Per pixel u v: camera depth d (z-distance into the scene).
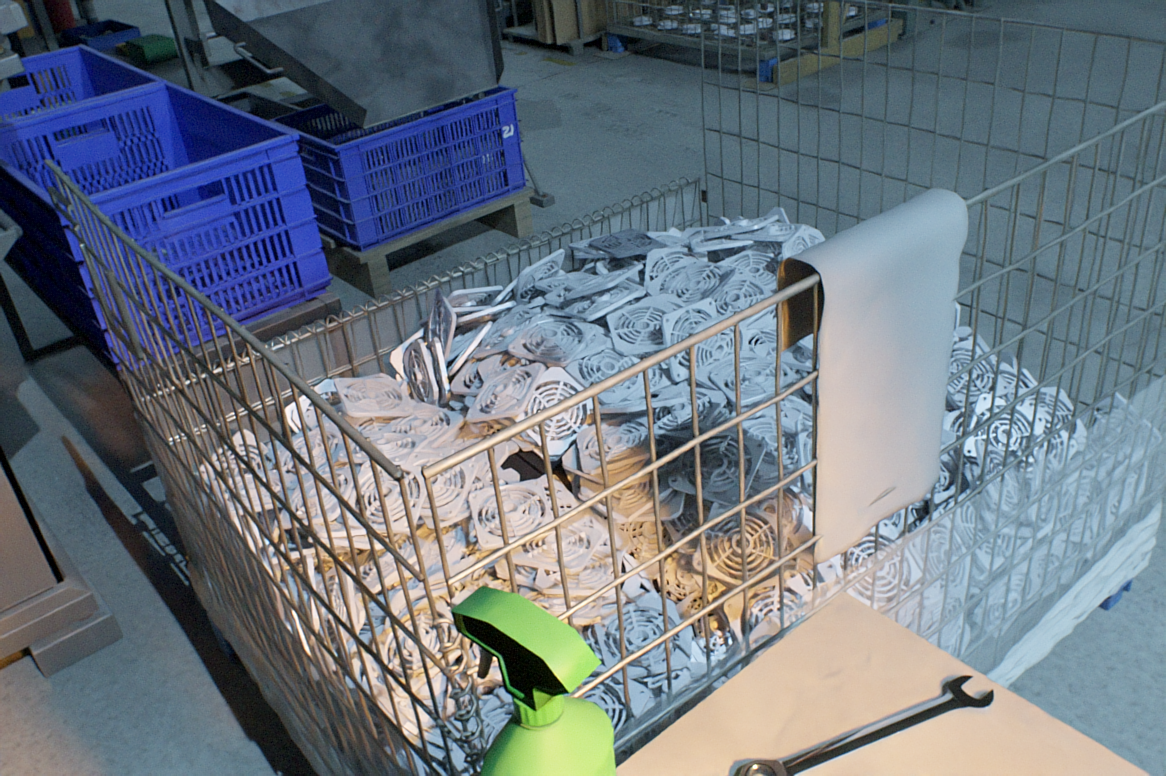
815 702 0.850
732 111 4.109
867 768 0.792
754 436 1.445
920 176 3.353
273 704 1.544
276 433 0.937
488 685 1.262
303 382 0.815
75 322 1.923
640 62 4.858
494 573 1.401
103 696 1.775
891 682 0.859
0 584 1.764
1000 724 0.813
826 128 3.830
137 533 2.157
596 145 3.929
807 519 1.409
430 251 3.241
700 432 1.429
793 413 1.510
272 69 2.712
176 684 1.781
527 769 0.623
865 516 1.064
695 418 0.856
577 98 4.471
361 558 1.480
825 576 1.325
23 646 1.803
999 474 1.230
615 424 1.470
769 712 0.846
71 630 1.832
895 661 0.878
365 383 1.692
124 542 2.135
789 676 0.876
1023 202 3.102
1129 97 3.781
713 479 1.384
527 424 0.737
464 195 3.086
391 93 2.841
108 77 2.568
